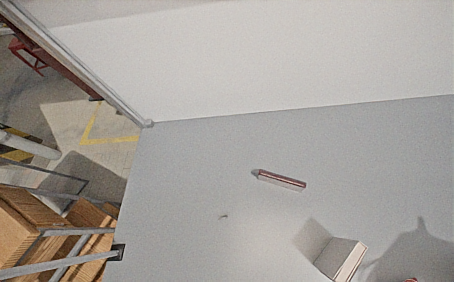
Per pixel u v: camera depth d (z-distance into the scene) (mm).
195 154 900
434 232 644
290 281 627
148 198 823
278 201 753
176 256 702
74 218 1111
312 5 507
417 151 783
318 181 772
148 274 685
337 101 912
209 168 857
